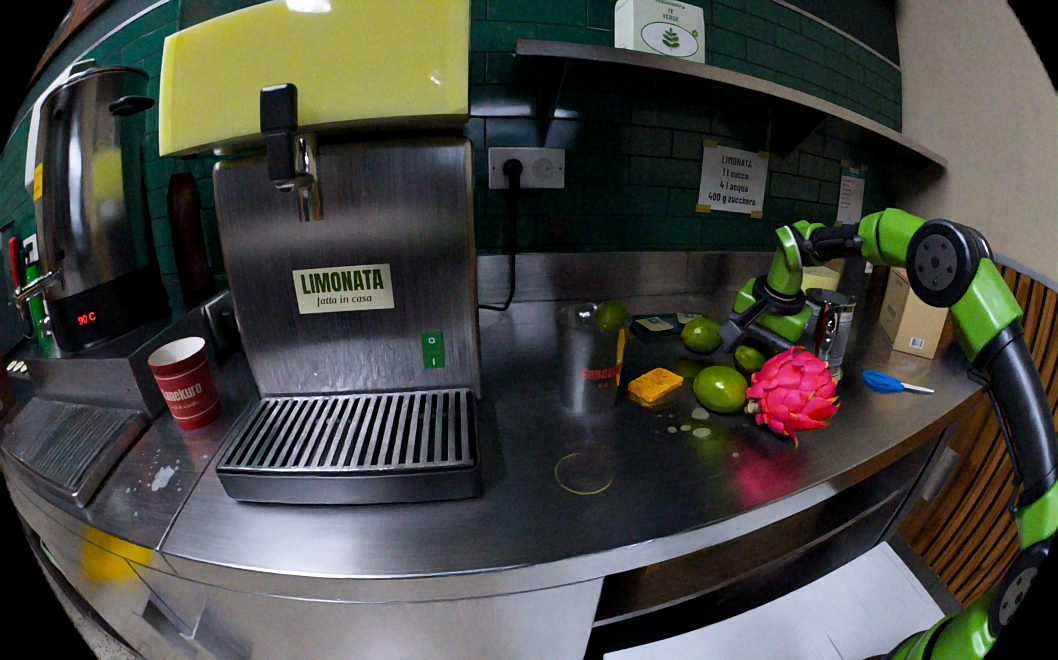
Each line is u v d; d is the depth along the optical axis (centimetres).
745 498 30.5
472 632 28.7
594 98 70.8
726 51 71.2
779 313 41.1
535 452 37.6
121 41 39.0
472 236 36.3
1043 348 42.4
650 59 50.8
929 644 11.4
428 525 28.4
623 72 55.5
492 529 28.5
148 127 51.2
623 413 43.9
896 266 24.1
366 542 26.1
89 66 35.3
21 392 26.6
